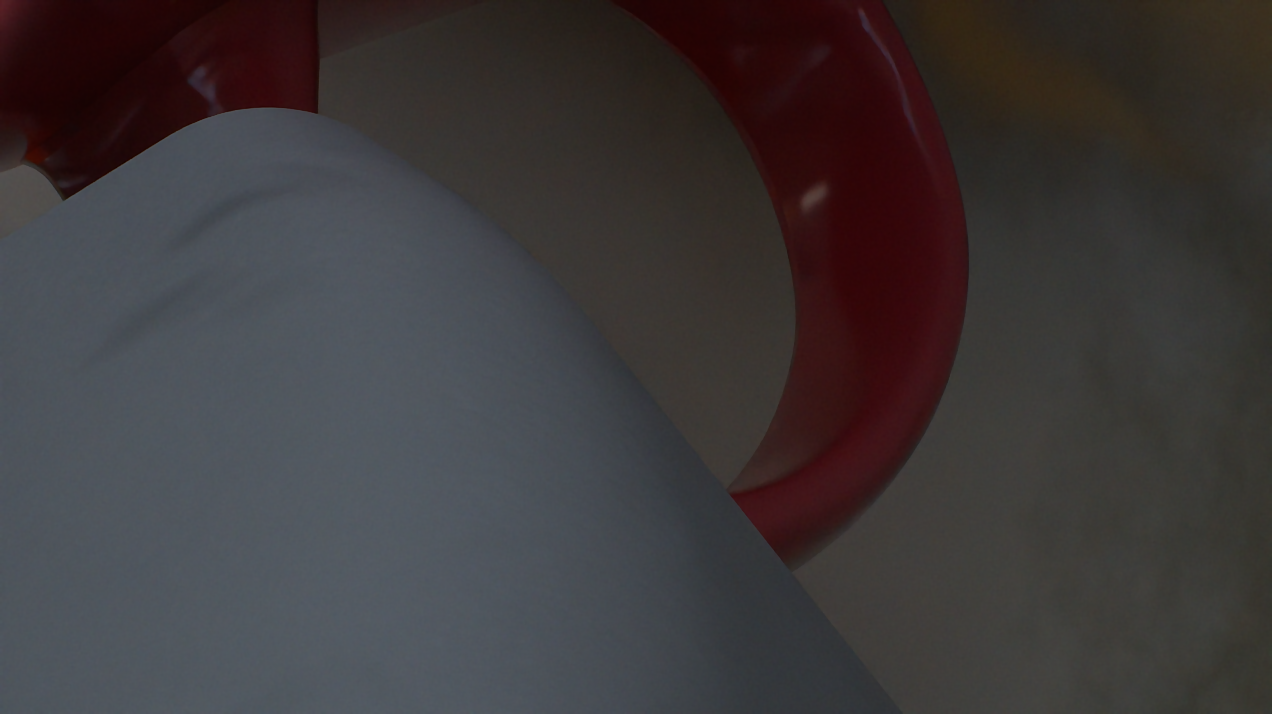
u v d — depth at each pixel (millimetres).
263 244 58
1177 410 208
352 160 64
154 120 137
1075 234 208
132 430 52
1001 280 212
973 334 214
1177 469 209
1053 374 212
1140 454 210
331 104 236
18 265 70
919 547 221
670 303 226
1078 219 207
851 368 181
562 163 227
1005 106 208
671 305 226
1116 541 213
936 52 209
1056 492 214
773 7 192
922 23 209
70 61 128
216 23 137
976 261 212
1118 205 206
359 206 58
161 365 54
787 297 221
